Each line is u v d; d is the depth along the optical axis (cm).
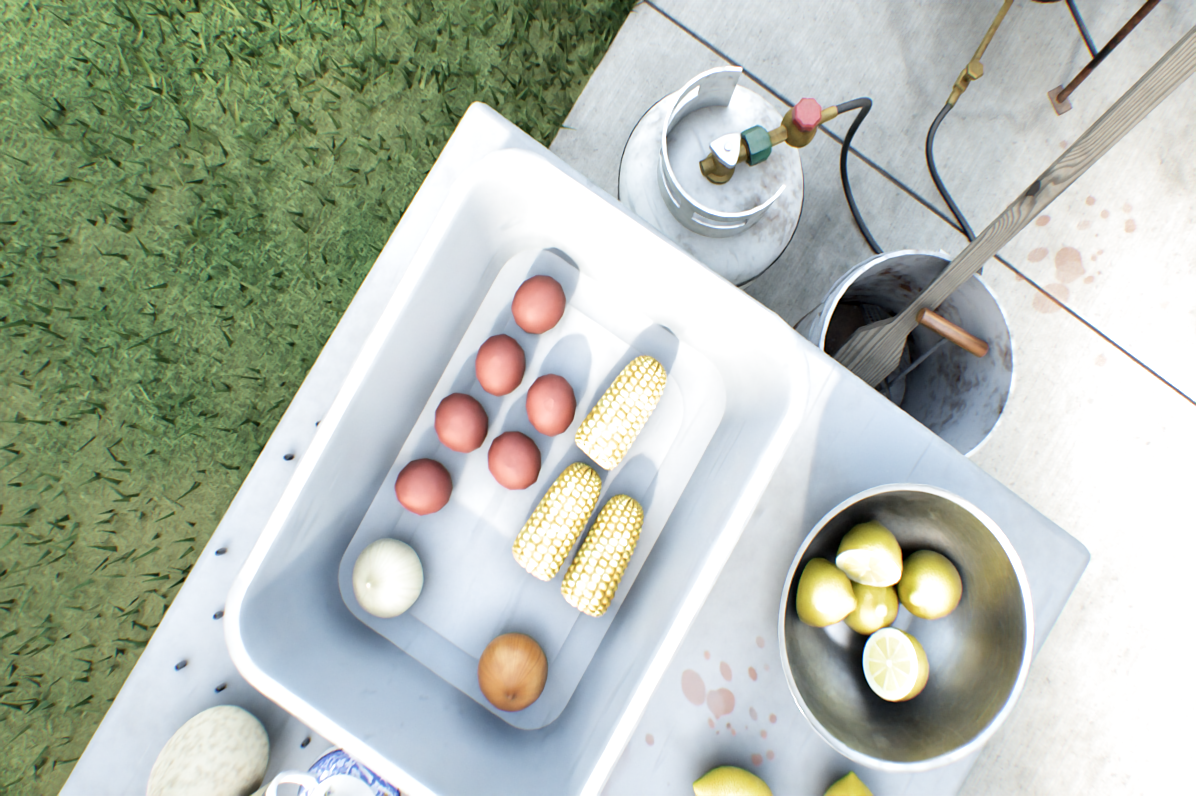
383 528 71.5
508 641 67.0
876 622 67.4
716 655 71.5
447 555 71.2
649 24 148.7
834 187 147.6
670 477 71.6
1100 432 146.1
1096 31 148.7
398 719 62.7
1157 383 146.4
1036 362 146.5
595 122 148.0
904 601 67.8
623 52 148.5
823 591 66.0
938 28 148.7
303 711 58.4
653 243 59.6
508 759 66.5
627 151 119.1
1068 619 144.9
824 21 148.7
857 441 72.1
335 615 69.5
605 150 147.9
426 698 67.2
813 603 66.2
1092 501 145.6
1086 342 146.6
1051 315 146.8
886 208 147.5
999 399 111.4
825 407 72.2
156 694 71.3
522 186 62.2
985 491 72.0
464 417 67.5
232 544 71.8
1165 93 82.9
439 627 71.0
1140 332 146.7
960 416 120.6
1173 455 145.9
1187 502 145.6
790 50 148.5
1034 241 147.3
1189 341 146.6
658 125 114.9
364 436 63.9
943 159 147.8
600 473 71.5
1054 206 147.5
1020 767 143.9
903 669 65.1
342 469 63.1
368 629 70.4
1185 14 148.8
